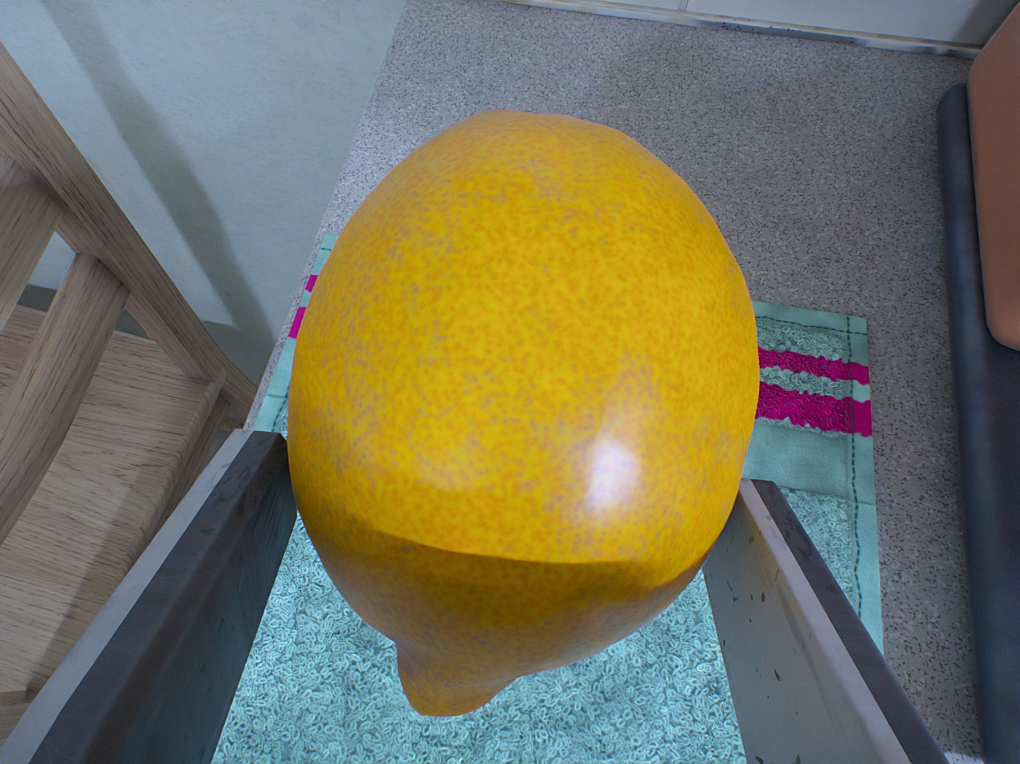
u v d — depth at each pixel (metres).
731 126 0.317
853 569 0.226
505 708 0.208
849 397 0.253
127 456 0.709
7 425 0.459
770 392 0.254
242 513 0.089
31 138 0.409
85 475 0.701
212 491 0.090
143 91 0.487
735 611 0.102
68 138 0.438
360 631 0.217
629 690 0.210
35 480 0.488
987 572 0.212
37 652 0.628
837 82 0.330
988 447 0.227
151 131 0.526
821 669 0.077
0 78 0.377
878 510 0.239
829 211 0.296
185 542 0.081
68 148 0.441
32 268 0.440
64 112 0.526
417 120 0.319
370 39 0.406
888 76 0.331
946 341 0.268
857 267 0.283
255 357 0.935
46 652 0.628
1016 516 0.216
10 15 0.446
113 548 0.669
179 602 0.073
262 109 0.479
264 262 0.682
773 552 0.092
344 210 0.296
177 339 0.647
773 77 0.331
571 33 0.345
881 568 0.230
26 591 0.651
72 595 0.650
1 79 0.378
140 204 0.627
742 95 0.326
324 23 0.402
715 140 0.314
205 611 0.077
